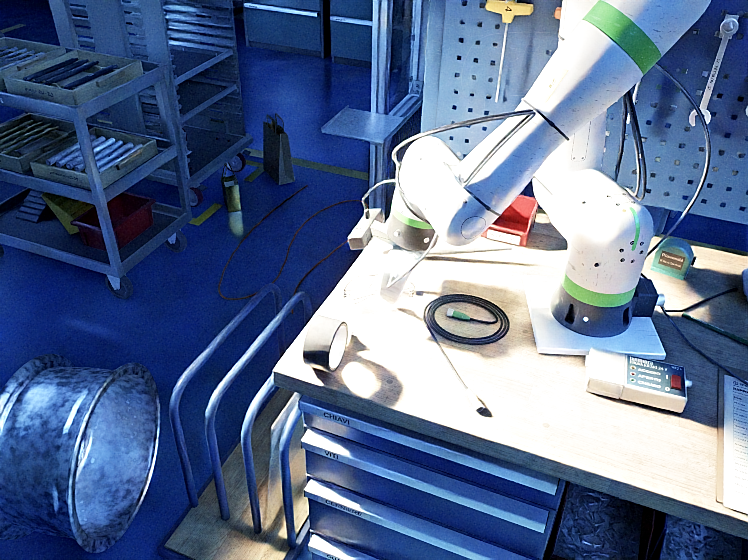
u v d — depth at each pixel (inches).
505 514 46.02
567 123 38.84
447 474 47.96
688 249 55.21
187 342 101.42
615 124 55.70
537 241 60.60
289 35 209.86
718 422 43.25
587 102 38.05
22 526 67.33
